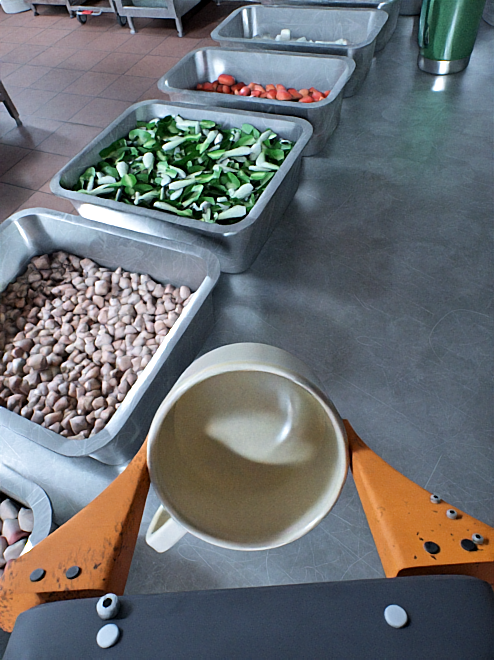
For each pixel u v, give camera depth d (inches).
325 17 34.79
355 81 32.66
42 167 92.46
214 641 4.47
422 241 23.93
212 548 16.09
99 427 17.60
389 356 19.96
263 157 24.78
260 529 8.16
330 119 28.96
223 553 15.95
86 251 23.43
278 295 22.87
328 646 4.34
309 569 15.33
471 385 18.66
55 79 117.99
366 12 33.37
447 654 4.20
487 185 25.99
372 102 32.95
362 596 4.78
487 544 5.48
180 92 29.07
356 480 7.26
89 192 24.44
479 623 4.45
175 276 21.48
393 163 28.28
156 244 20.42
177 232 22.72
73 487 18.07
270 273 23.86
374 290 22.31
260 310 22.42
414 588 4.82
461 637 4.33
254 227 22.27
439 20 31.52
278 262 24.27
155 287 22.01
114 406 18.34
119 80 112.97
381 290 22.26
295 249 24.72
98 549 5.89
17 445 19.51
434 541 5.58
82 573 5.56
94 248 22.87
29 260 24.17
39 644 4.60
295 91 30.91
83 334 20.47
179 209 23.14
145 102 28.82
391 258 23.46
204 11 134.68
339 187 27.49
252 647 4.39
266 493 9.26
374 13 33.13
